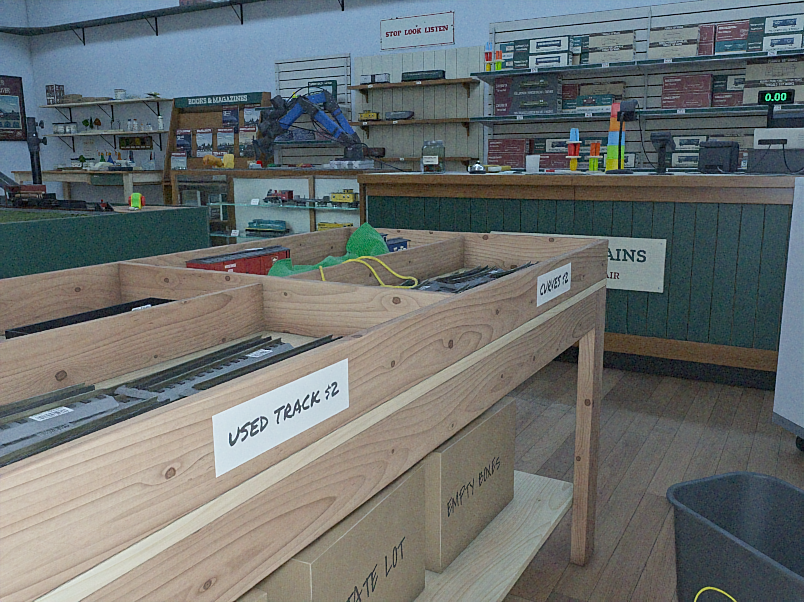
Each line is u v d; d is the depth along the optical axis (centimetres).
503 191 349.6
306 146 657.5
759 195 293.9
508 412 167.2
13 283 119.6
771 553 140.8
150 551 55.2
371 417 82.1
